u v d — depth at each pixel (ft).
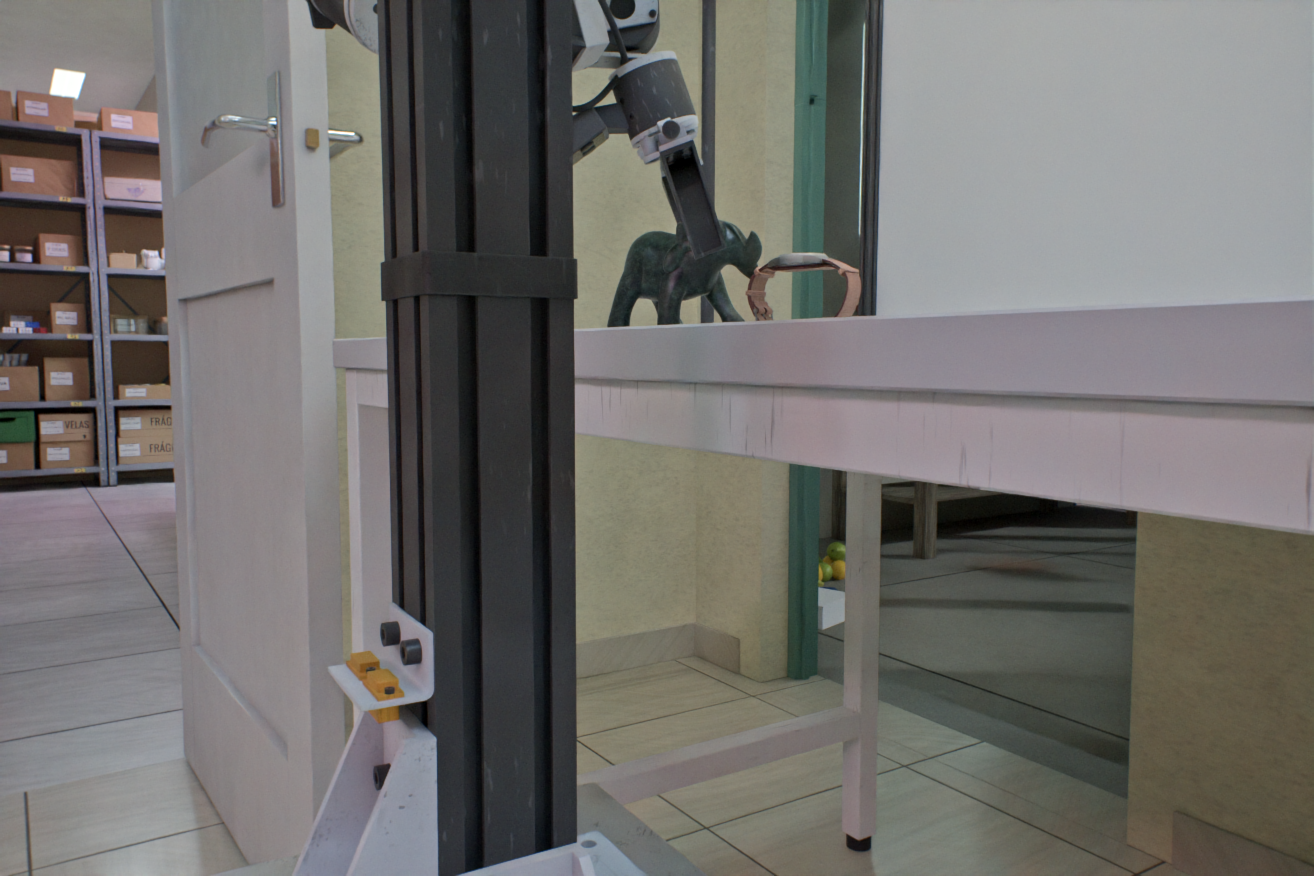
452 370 1.254
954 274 4.554
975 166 4.434
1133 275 3.850
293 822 4.173
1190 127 3.651
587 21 2.370
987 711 7.037
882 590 10.617
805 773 5.984
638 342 1.880
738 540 7.771
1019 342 1.182
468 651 1.324
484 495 1.287
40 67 32.289
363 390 3.409
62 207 19.319
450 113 1.229
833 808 5.527
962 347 1.252
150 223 20.176
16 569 11.706
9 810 5.560
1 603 10.124
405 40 1.264
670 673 7.839
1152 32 3.754
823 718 4.889
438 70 1.218
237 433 4.882
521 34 1.267
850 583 4.982
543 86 1.311
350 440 3.561
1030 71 4.186
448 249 1.240
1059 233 4.104
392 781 1.255
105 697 7.346
